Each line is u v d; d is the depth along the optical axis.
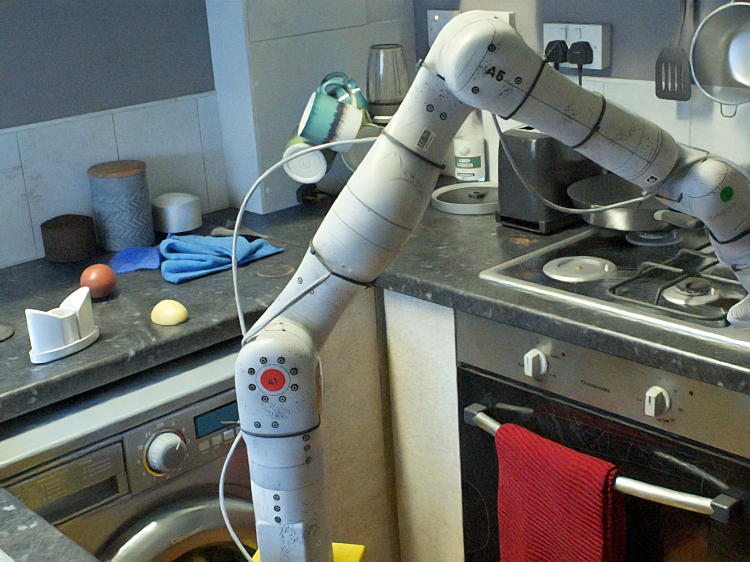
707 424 1.546
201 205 2.392
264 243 2.106
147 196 2.165
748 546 1.546
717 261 1.750
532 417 1.796
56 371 1.583
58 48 2.097
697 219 1.697
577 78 2.251
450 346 1.902
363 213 1.168
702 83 2.053
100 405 1.616
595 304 1.698
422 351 1.961
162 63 2.263
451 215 2.264
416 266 1.952
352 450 2.055
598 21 2.186
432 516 2.070
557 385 1.741
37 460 1.492
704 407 1.542
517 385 1.820
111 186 2.108
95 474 1.560
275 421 1.235
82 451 1.537
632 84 2.160
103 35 2.158
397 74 2.558
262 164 2.334
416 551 2.138
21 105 2.069
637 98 2.159
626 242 2.002
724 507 1.520
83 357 1.629
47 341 1.611
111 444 1.572
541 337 1.738
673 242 1.978
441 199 2.331
